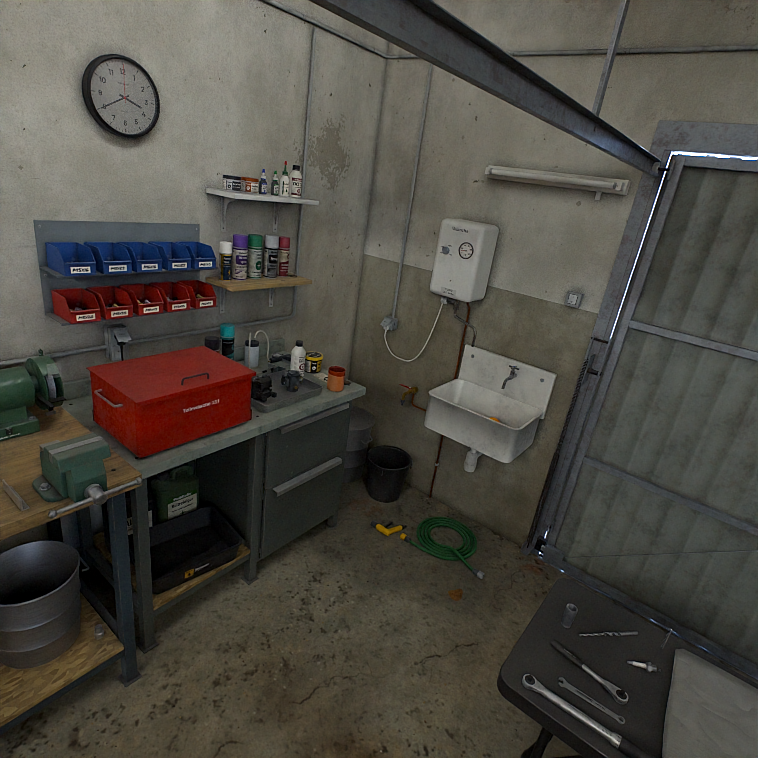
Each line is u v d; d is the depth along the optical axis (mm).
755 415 1981
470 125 2431
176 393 1601
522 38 2199
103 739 1603
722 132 1843
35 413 1701
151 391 1583
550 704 1138
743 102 1791
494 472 2785
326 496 2521
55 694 1554
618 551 2448
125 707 1704
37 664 1593
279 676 1883
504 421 2651
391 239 2866
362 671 1949
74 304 1794
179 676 1830
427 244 2727
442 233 2445
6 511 1250
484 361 2649
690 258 1999
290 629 2081
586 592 1489
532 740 1790
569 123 1104
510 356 2570
